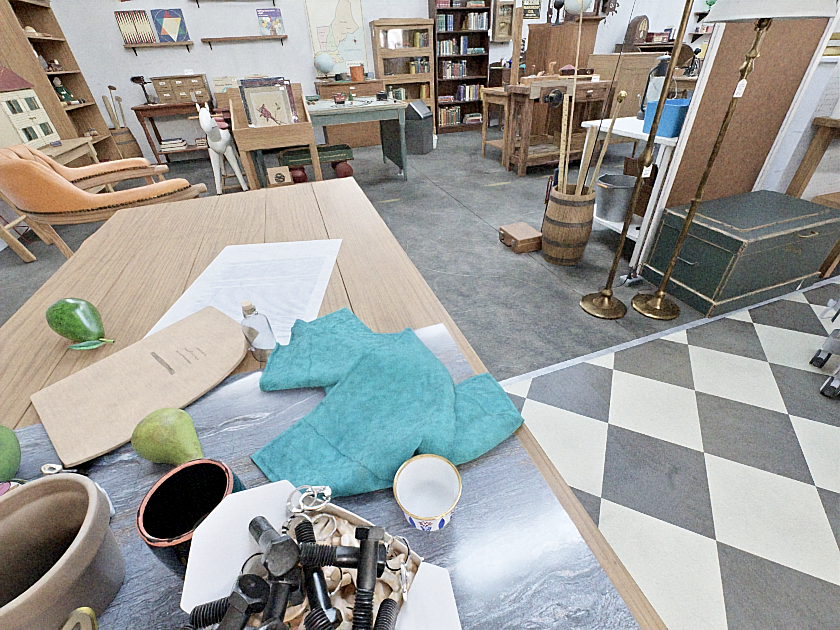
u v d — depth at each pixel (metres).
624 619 0.293
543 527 0.354
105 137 4.356
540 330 1.796
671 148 1.842
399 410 0.457
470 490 0.387
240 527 0.245
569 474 1.187
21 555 0.304
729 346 1.646
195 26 4.629
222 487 0.358
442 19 5.272
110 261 0.885
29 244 2.974
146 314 0.688
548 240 2.270
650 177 2.326
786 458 1.195
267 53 5.023
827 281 2.047
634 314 1.870
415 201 3.412
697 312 1.862
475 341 1.748
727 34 1.548
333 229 0.988
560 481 0.393
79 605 0.281
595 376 1.533
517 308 1.954
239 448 0.440
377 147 5.457
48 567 0.319
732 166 1.995
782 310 1.847
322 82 5.027
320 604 0.207
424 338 0.595
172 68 4.774
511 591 0.312
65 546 0.327
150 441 0.397
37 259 2.724
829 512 1.050
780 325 1.751
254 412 0.484
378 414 0.457
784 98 1.854
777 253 1.727
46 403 0.507
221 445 0.444
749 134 1.908
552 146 3.942
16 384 0.546
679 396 1.427
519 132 5.561
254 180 3.356
